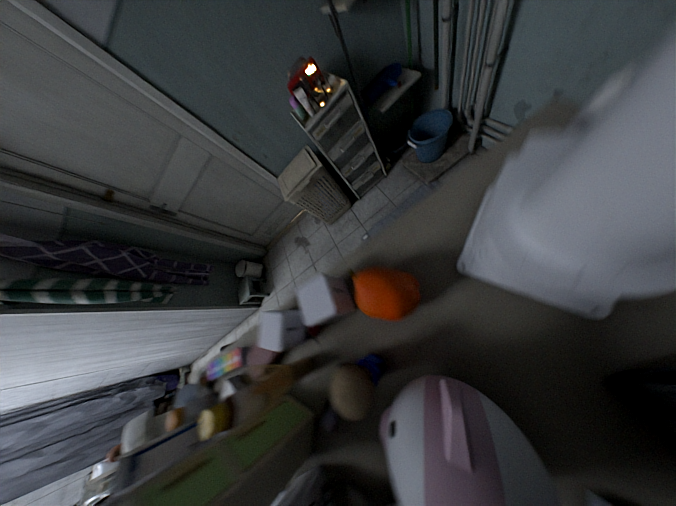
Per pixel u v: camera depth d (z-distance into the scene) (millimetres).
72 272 907
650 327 121
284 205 1640
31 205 805
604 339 133
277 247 1903
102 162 862
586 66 452
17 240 750
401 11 819
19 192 743
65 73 614
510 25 530
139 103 755
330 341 284
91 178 891
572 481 123
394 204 1220
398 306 178
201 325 1576
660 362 115
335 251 1417
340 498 213
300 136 1127
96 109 718
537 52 520
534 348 155
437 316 208
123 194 1007
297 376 256
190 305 1301
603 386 127
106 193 962
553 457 132
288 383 233
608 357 129
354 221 1384
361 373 161
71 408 1514
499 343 170
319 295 240
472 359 179
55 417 1437
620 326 129
